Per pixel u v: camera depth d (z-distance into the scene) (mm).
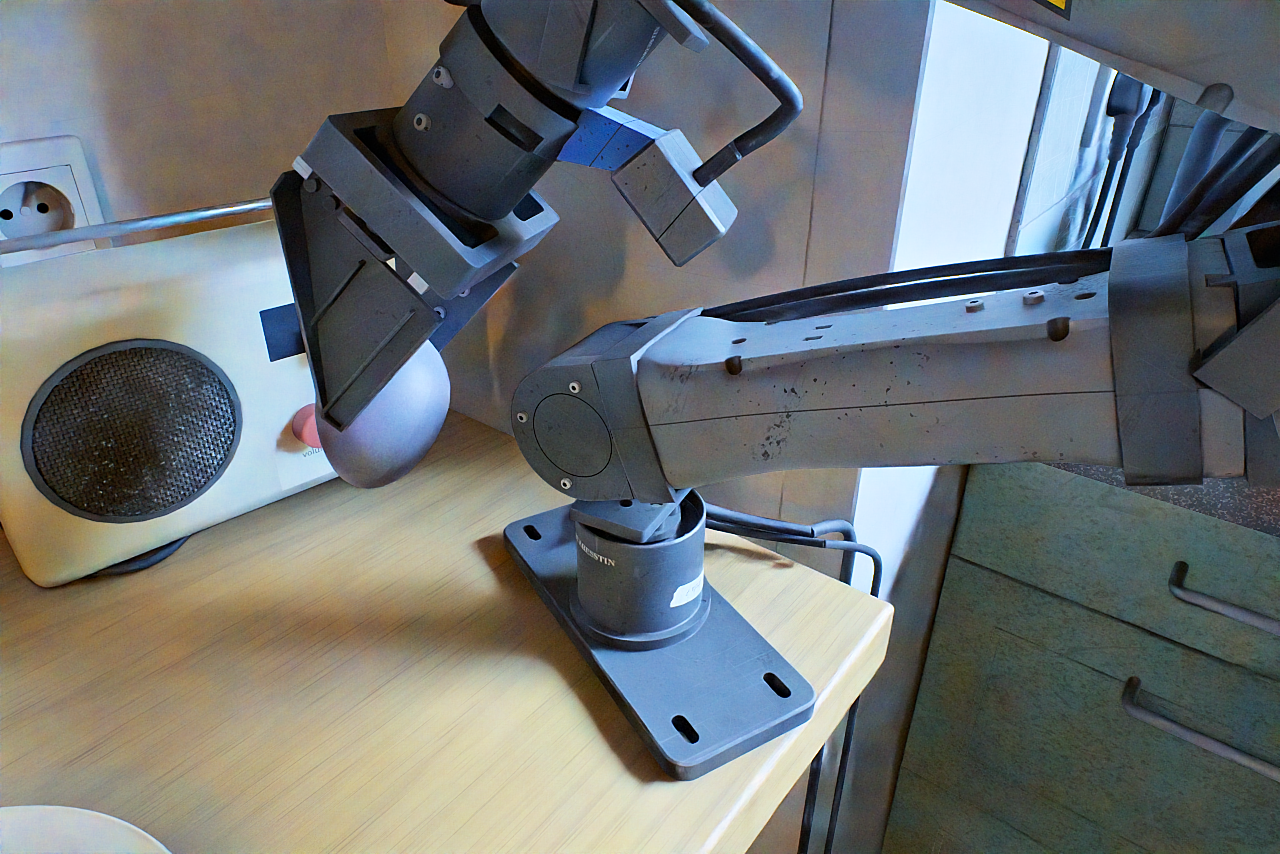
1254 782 664
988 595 753
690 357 310
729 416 304
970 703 811
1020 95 527
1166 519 630
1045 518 691
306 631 404
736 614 400
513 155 301
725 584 435
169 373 416
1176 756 697
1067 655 725
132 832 288
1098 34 207
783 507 552
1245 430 224
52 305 378
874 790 855
